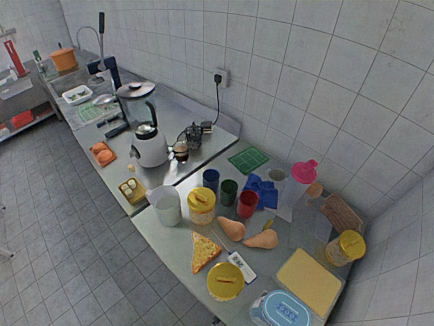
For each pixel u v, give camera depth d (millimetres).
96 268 1307
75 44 2515
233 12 667
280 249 637
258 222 708
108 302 1150
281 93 745
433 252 283
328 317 510
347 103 578
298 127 777
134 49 1342
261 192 785
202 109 1130
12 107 2365
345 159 692
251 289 544
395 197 600
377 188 643
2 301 980
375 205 682
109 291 1204
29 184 1799
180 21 877
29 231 1429
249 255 621
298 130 785
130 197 751
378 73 458
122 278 1282
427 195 416
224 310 500
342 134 651
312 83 631
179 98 1235
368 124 561
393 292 327
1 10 1556
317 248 637
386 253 462
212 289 452
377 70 455
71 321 1015
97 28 1617
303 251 588
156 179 829
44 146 2257
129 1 1046
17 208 1573
